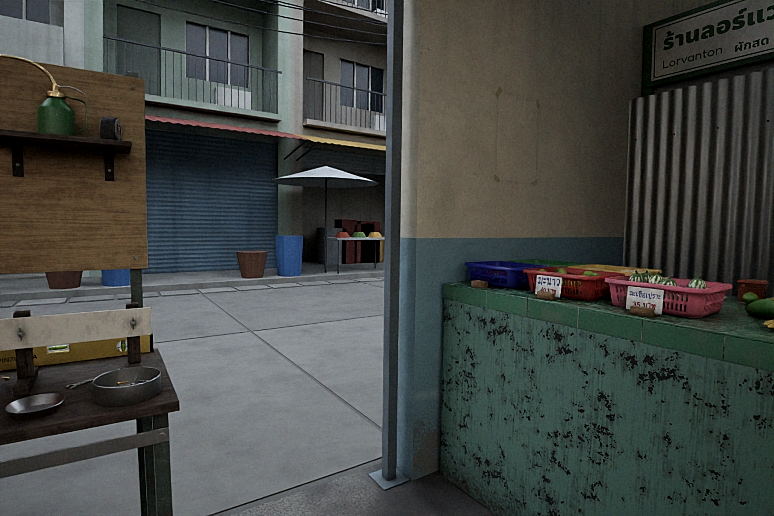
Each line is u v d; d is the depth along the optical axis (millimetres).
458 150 1925
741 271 2250
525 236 2227
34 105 1046
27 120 1041
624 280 1325
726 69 2406
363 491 1818
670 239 2549
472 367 1757
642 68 2792
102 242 1150
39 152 1059
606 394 1279
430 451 1952
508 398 1601
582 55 2413
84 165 1115
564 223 2414
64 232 1100
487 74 1997
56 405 799
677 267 2521
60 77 1072
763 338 969
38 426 747
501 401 1630
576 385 1363
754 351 973
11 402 842
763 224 2166
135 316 1035
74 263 1117
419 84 1779
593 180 2553
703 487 1064
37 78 1045
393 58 1757
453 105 1891
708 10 2456
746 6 2301
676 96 2490
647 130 2635
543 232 2311
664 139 2564
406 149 1865
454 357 1847
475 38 1939
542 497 1481
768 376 950
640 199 2701
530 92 2177
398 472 1955
